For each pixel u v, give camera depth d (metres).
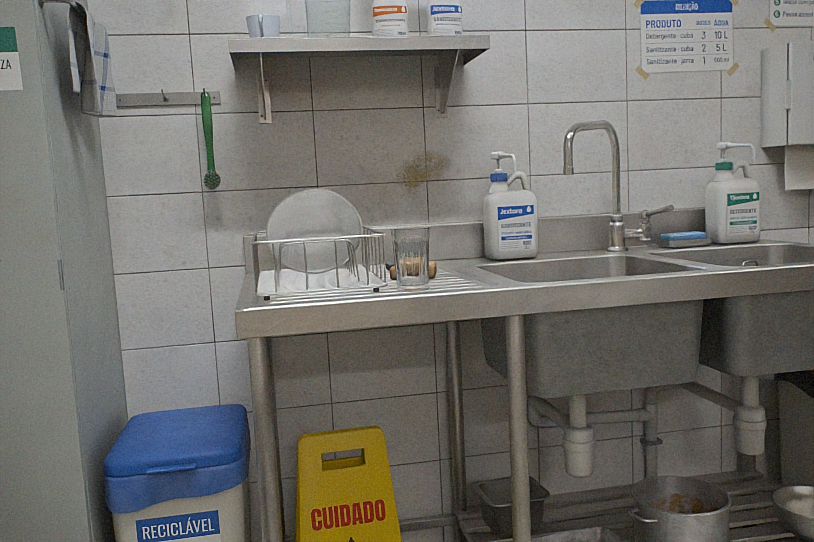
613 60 2.045
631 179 2.092
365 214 1.958
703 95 2.107
